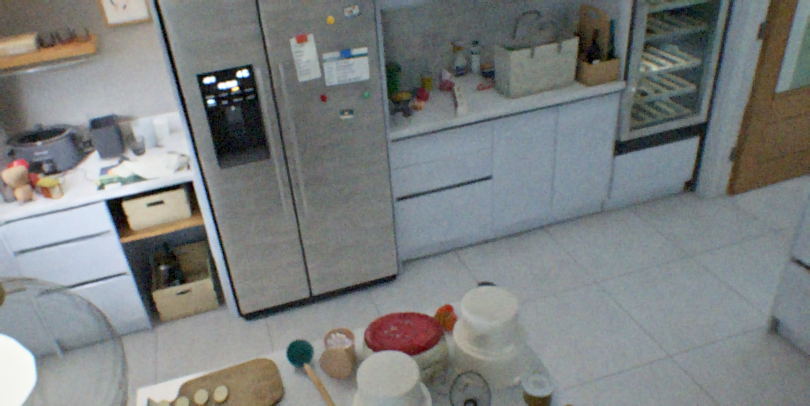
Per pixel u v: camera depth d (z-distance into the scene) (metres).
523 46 3.575
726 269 3.495
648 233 3.842
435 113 3.425
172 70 2.822
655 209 4.050
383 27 3.642
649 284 3.451
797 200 3.984
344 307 3.533
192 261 3.888
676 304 3.300
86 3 3.155
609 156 3.816
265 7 2.696
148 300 3.594
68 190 3.073
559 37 3.394
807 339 2.840
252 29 2.725
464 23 3.772
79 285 3.284
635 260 3.637
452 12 3.717
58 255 3.120
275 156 2.978
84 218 3.065
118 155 3.361
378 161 3.221
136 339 3.474
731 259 3.563
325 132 3.059
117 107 3.444
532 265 3.688
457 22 3.756
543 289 3.500
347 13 2.799
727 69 3.678
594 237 3.860
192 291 3.515
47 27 3.158
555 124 3.587
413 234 3.681
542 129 3.579
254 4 2.678
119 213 3.352
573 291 3.463
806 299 2.795
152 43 3.335
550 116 3.551
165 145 3.411
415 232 3.678
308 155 3.093
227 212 3.118
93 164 3.296
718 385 2.837
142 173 3.110
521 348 1.747
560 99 3.472
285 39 2.786
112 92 3.398
